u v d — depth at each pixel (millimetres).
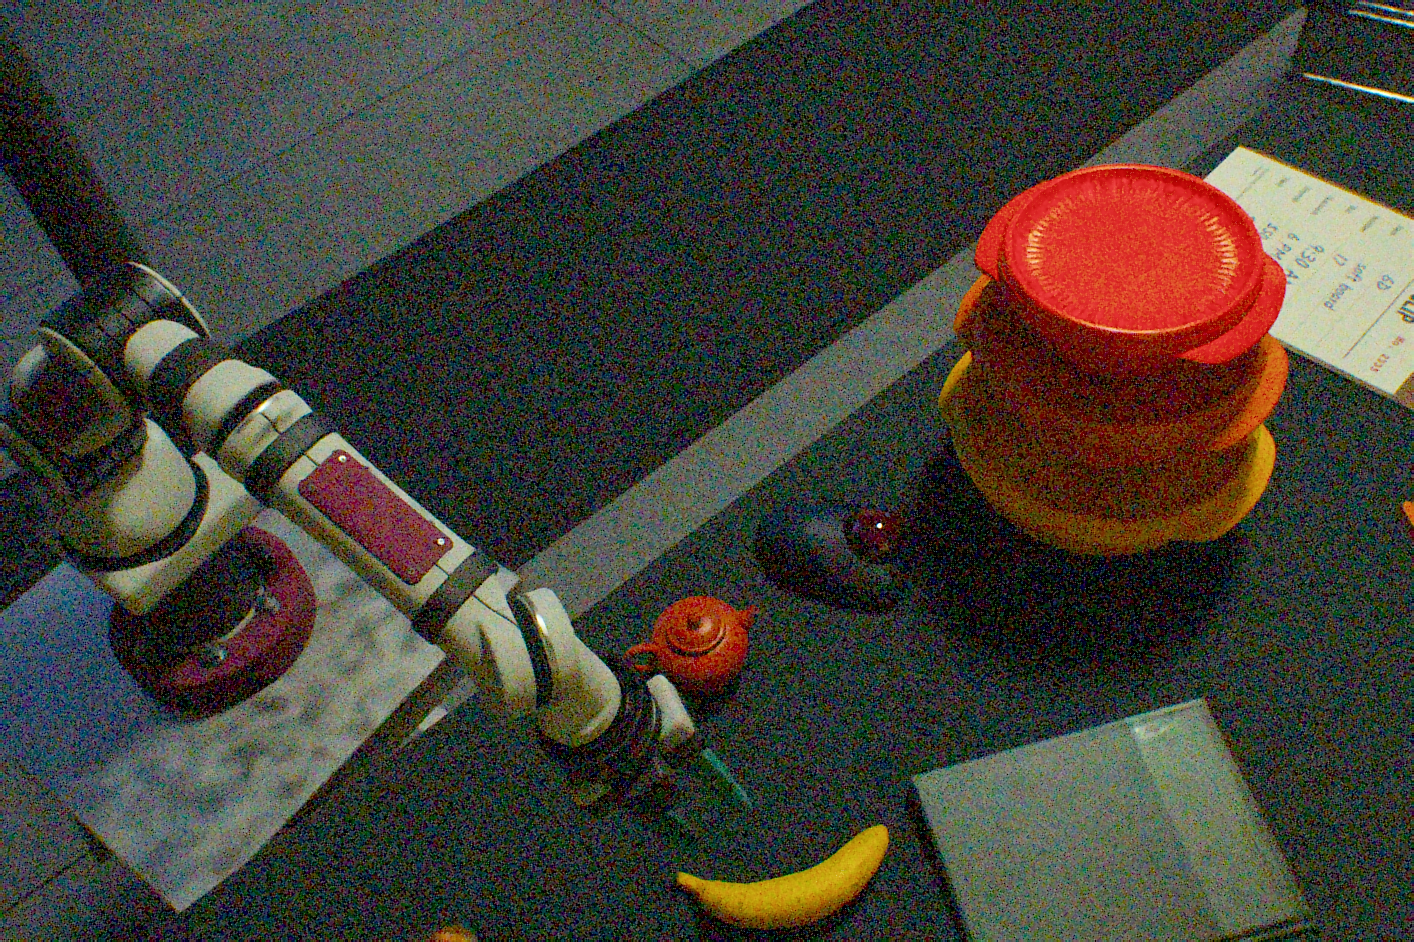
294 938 988
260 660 1153
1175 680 1042
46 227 947
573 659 679
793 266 2507
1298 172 1369
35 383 848
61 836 1944
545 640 674
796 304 2445
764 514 1179
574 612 2087
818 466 1206
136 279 716
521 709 679
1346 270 1280
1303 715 1015
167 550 1047
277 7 3226
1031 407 956
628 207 2657
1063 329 901
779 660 1087
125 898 1875
